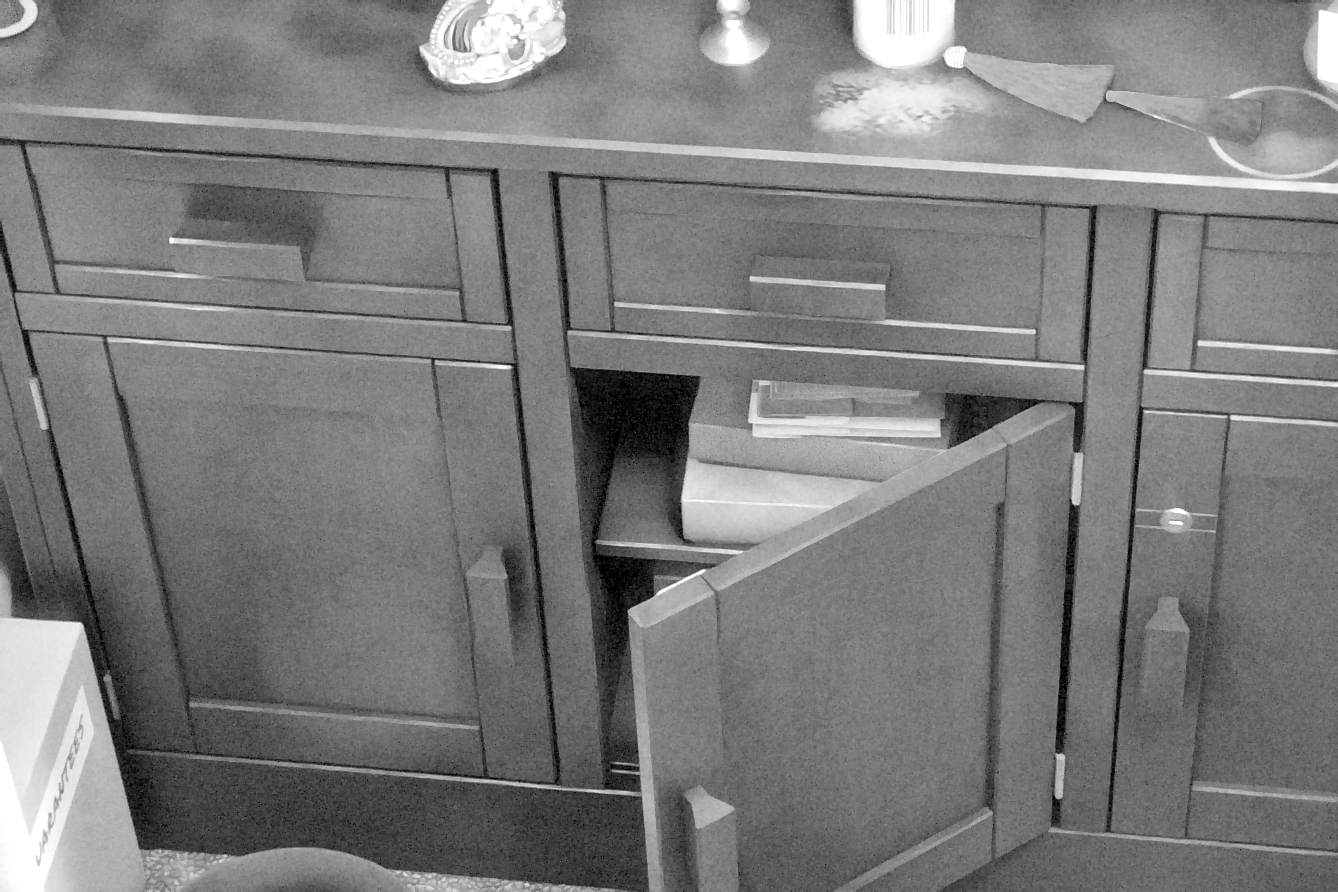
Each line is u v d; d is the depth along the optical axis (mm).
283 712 2584
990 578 2310
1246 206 2056
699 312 2221
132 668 2570
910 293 2188
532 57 2131
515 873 2686
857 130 2093
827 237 2164
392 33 2182
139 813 2699
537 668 2503
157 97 2145
